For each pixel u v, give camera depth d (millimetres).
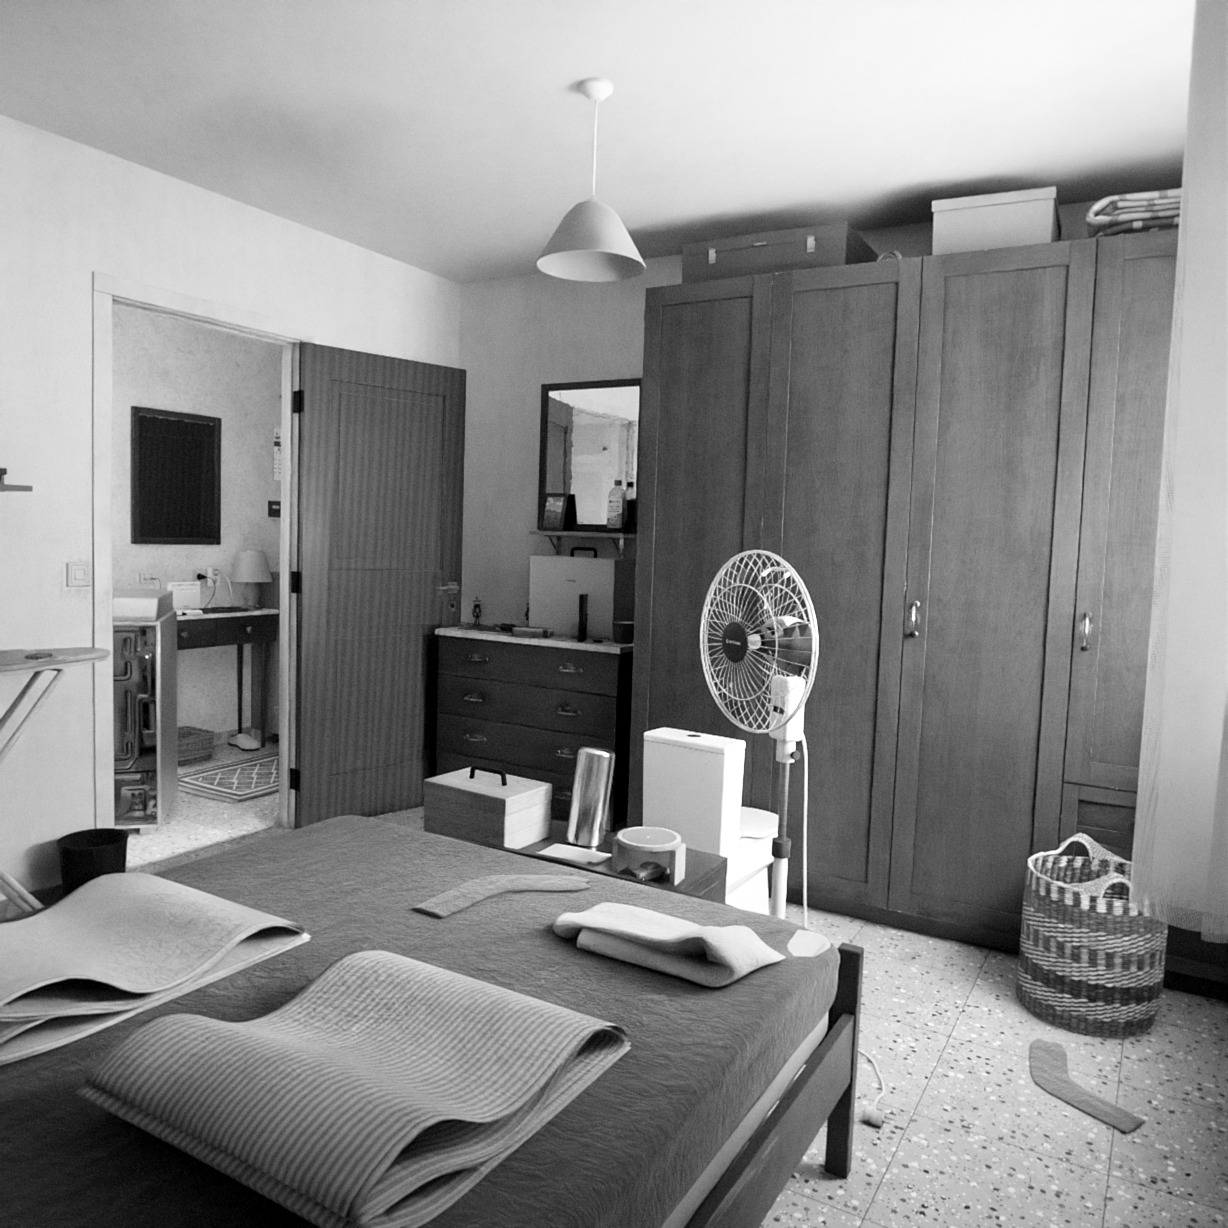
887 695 3109
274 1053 1158
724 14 2184
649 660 3558
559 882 2065
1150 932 2473
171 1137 1075
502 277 4540
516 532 4580
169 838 3844
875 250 3654
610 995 1582
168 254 3337
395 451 4162
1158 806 1340
